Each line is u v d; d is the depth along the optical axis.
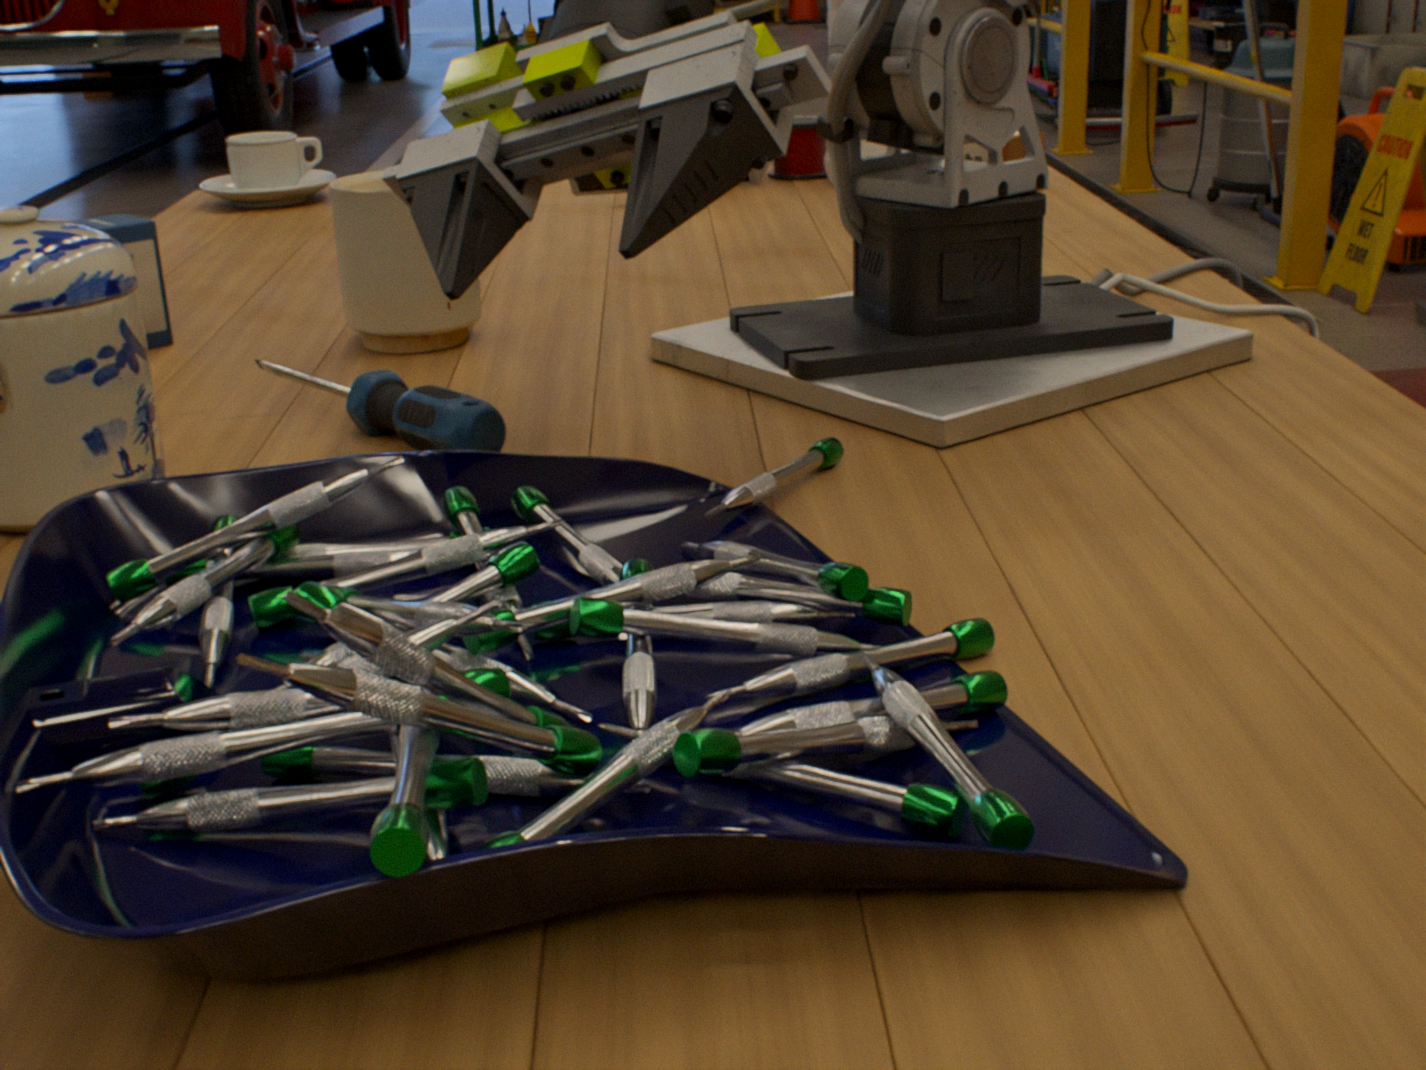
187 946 0.362
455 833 0.450
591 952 0.417
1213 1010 0.387
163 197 7.261
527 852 0.380
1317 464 0.745
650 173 0.629
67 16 7.472
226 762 0.442
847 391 0.825
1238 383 0.868
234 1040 0.390
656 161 0.622
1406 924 0.416
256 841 0.449
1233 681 0.545
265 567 0.616
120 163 8.346
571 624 0.532
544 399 0.887
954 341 0.866
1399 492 0.706
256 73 7.845
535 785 0.461
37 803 0.437
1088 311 0.916
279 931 0.369
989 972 0.403
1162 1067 0.369
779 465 0.770
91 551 0.612
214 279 1.214
